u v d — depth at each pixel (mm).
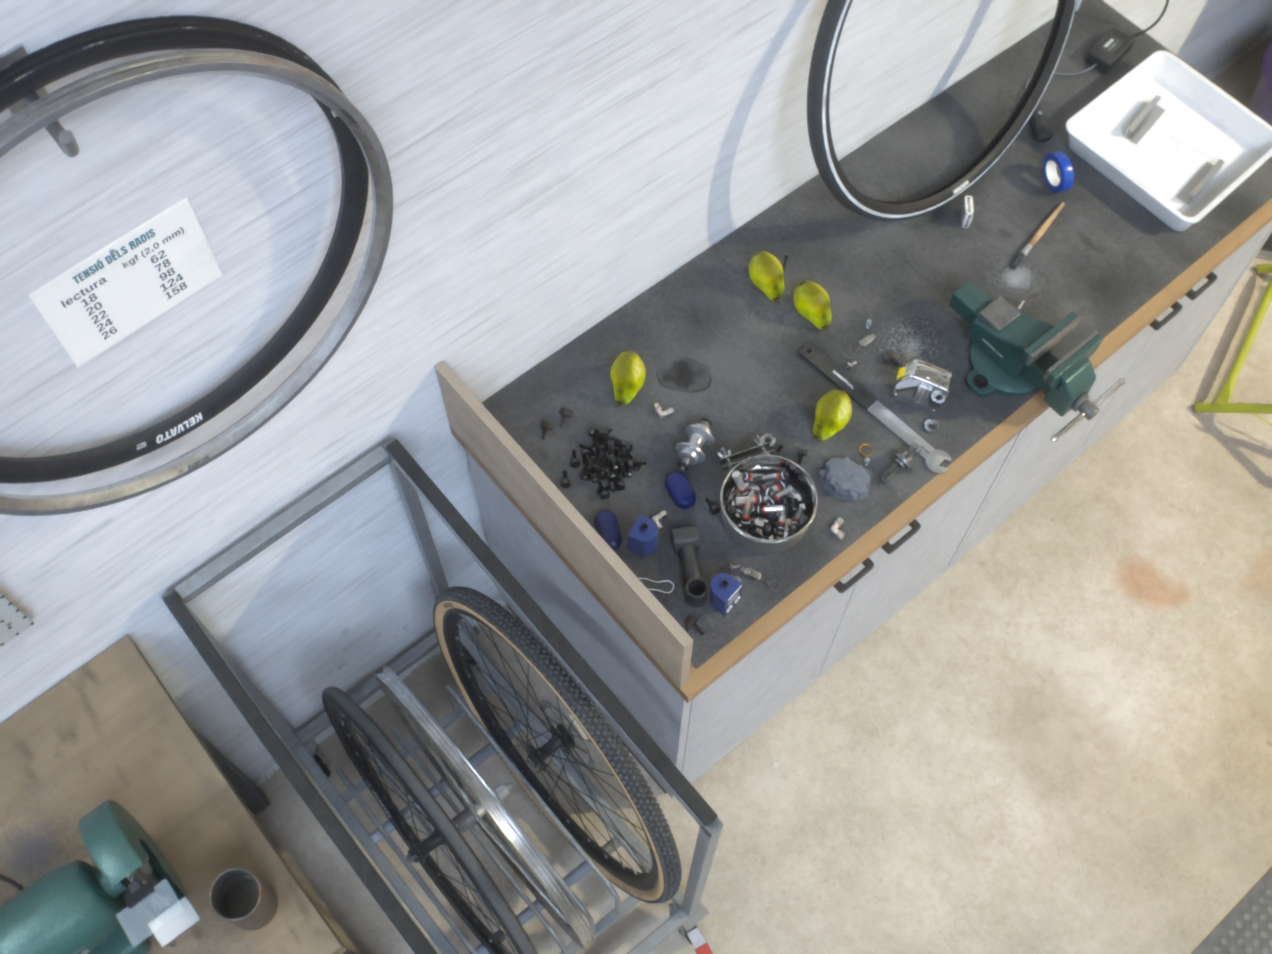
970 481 2419
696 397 2280
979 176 2473
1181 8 3199
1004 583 3029
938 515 2447
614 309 2362
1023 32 2665
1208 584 3025
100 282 1462
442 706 2898
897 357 2316
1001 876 2725
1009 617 2990
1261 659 2939
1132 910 2688
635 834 2770
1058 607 3001
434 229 1827
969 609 3000
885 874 2729
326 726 2755
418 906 2576
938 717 2884
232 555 2028
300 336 1713
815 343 2331
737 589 2025
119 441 1635
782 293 2355
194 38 1249
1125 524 3096
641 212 2174
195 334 1645
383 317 1899
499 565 2008
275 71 1285
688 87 1991
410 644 2858
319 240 1677
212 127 1412
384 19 1467
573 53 1744
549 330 2258
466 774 2094
